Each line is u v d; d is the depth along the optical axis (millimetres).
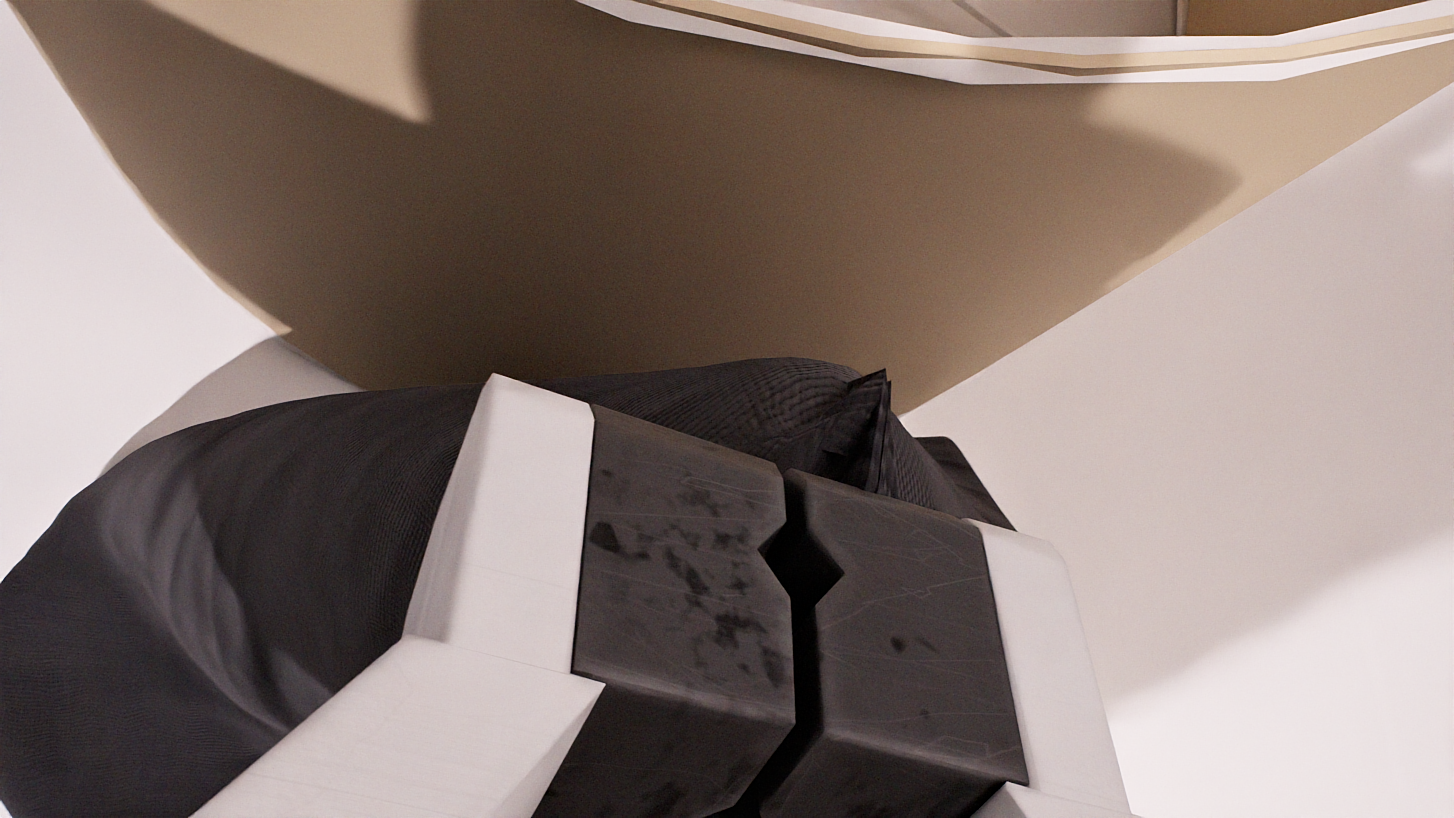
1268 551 326
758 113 120
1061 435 322
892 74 111
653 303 180
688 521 56
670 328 190
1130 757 312
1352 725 323
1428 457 338
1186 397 329
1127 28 342
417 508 114
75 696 264
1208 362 331
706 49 110
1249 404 331
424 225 169
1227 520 326
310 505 147
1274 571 326
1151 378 328
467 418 118
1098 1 342
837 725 51
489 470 53
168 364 289
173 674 265
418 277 193
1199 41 112
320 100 144
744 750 52
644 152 132
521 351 216
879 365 219
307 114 149
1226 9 320
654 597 52
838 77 112
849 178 133
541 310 191
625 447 57
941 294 178
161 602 222
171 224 265
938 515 63
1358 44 114
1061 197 143
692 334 192
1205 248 336
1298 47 113
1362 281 342
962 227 149
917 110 118
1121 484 322
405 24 118
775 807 55
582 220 153
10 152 291
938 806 54
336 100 142
